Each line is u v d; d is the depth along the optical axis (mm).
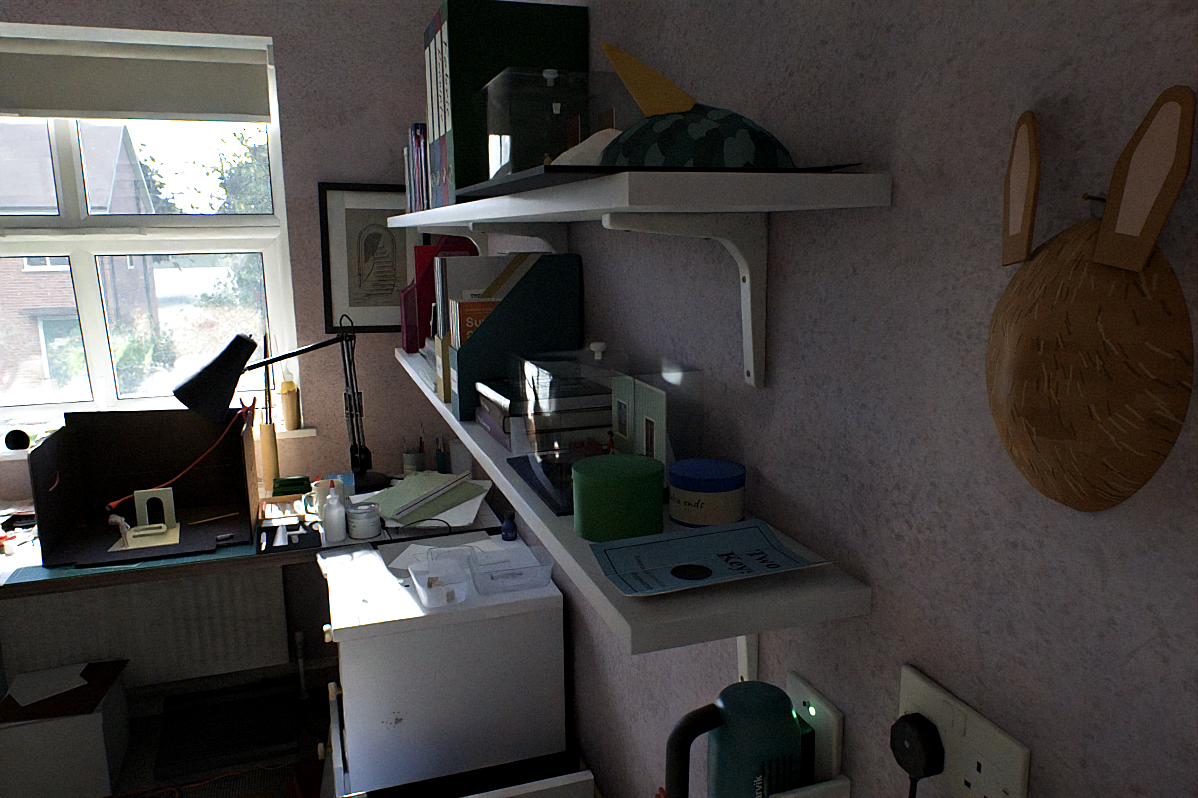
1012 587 673
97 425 2325
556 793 1645
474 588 1875
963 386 707
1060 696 636
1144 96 539
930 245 732
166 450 2390
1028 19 619
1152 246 514
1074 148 590
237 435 2441
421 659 1767
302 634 2824
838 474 886
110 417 2331
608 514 964
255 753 2496
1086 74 577
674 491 1032
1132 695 579
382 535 2227
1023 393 567
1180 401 526
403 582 1912
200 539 2176
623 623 784
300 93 2597
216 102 2658
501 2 1445
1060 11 593
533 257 1686
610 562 895
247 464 2198
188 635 2686
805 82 891
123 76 2568
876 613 842
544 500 1119
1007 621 680
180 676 2698
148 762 2514
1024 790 671
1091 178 579
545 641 1850
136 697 2738
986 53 658
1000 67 646
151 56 2559
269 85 2741
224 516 2346
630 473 972
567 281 1629
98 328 2774
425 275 2549
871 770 870
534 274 1606
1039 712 656
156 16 2444
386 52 2653
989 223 668
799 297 932
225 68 2650
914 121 739
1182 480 534
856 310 837
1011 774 676
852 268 838
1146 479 555
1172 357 521
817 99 873
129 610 2621
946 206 711
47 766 2290
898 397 787
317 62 2597
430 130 1686
